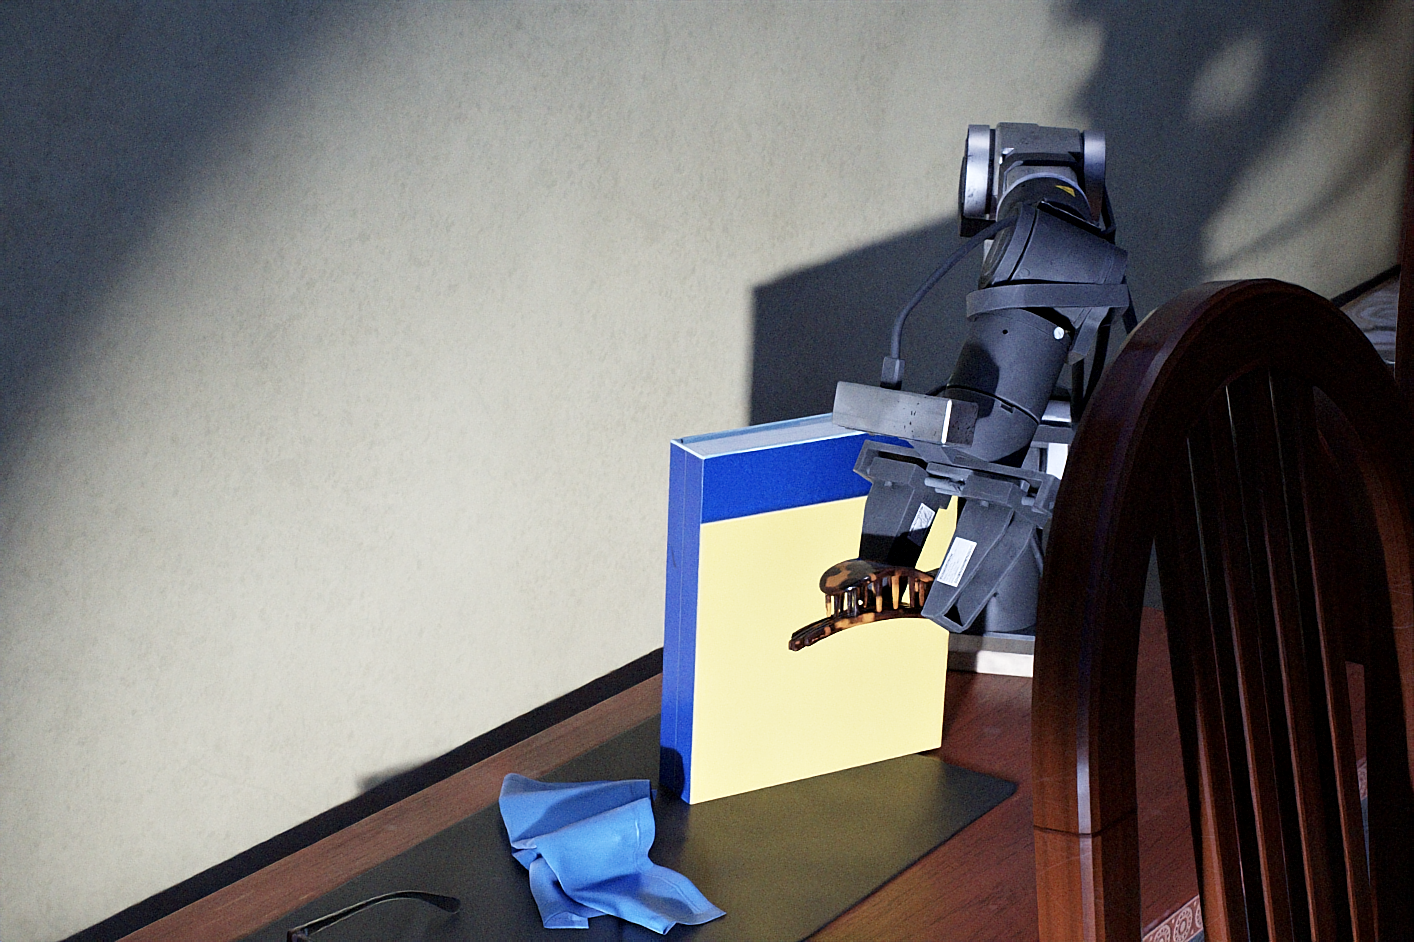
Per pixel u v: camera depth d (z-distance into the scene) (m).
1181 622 1.126
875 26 2.191
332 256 1.724
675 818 1.809
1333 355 1.205
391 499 1.822
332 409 1.755
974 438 1.586
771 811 1.824
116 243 1.571
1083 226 1.636
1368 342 1.231
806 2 2.102
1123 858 1.077
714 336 2.097
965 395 1.596
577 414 1.973
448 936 1.648
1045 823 1.070
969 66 2.328
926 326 2.363
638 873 1.722
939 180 2.327
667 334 2.045
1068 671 1.056
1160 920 1.709
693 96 2.007
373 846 1.760
